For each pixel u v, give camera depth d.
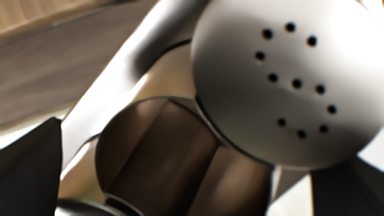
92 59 1.054
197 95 0.130
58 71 1.090
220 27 0.113
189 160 0.175
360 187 0.107
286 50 0.108
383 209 0.097
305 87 0.110
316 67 0.107
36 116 0.262
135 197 0.154
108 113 0.182
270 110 0.117
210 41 0.116
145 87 0.140
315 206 0.142
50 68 1.095
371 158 0.216
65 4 0.247
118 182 0.157
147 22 0.160
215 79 0.119
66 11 0.251
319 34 0.103
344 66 0.105
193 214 0.164
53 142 0.151
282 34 0.107
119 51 0.169
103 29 1.027
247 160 0.180
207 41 0.116
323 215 0.134
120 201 0.152
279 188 0.170
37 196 0.141
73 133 0.191
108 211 0.152
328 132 0.114
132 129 0.168
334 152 0.117
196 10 0.152
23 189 0.131
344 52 0.103
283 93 0.113
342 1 0.099
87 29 1.040
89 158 0.173
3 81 1.145
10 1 0.257
